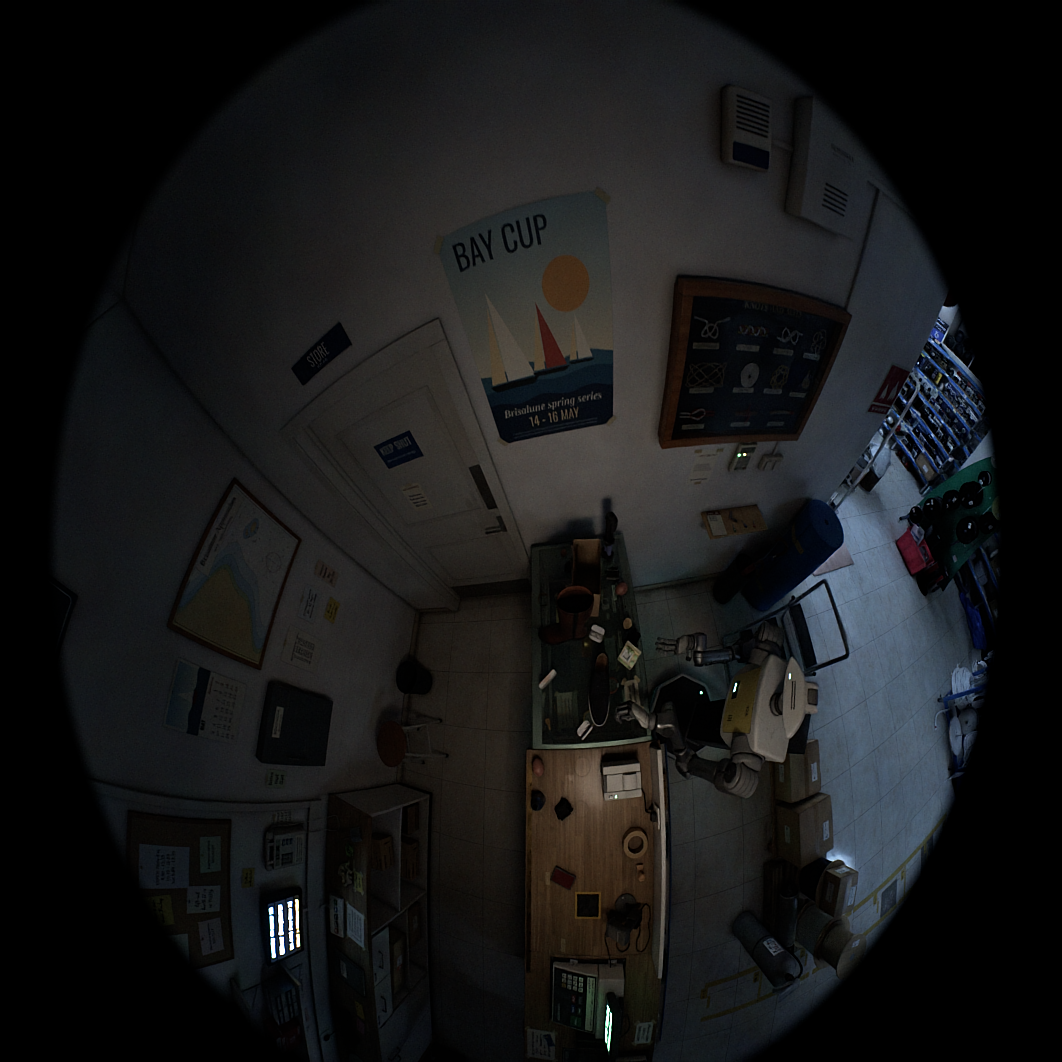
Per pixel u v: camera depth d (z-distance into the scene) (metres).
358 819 1.041
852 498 1.705
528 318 0.658
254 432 0.828
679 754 0.856
